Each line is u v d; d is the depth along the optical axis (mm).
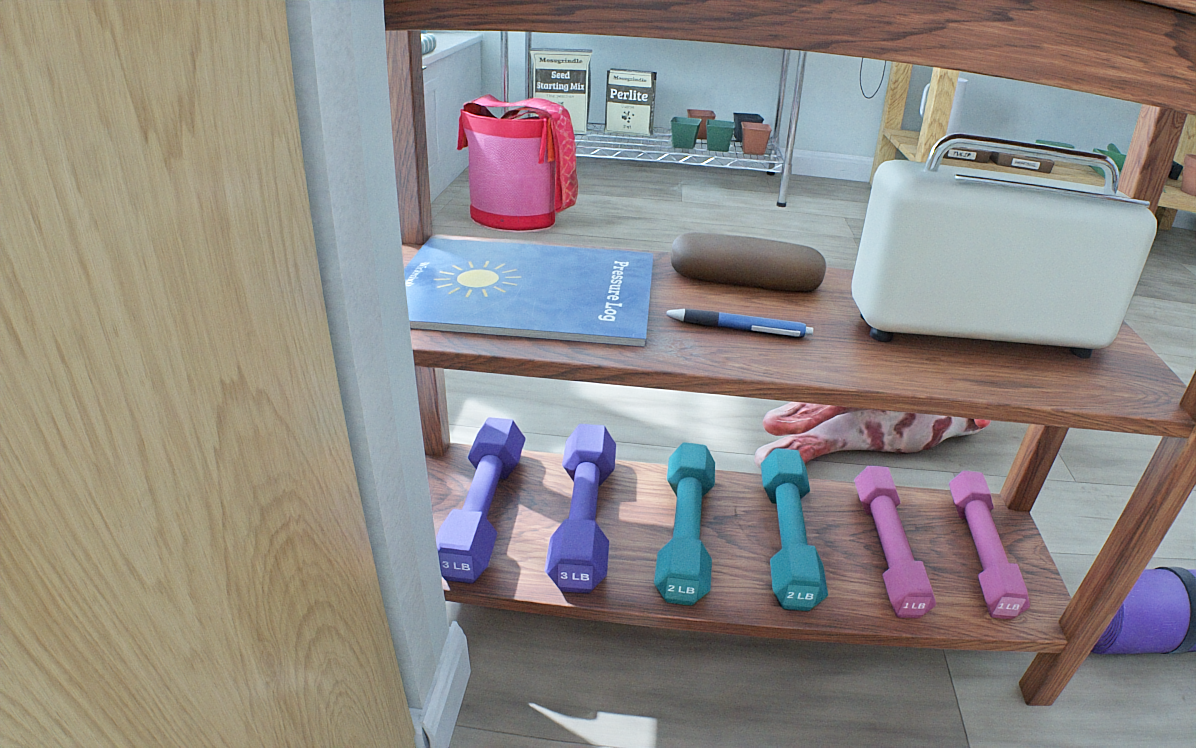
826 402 581
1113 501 1087
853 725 757
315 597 431
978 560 815
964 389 579
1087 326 603
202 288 294
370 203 453
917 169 581
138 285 252
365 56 415
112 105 223
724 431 1226
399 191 761
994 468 1159
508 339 619
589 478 861
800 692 796
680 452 899
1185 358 1533
